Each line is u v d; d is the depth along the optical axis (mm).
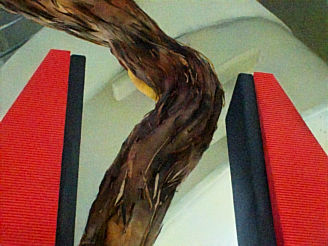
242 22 619
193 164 111
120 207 100
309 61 617
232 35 600
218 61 577
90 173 546
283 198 96
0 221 87
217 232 536
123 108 556
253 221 97
